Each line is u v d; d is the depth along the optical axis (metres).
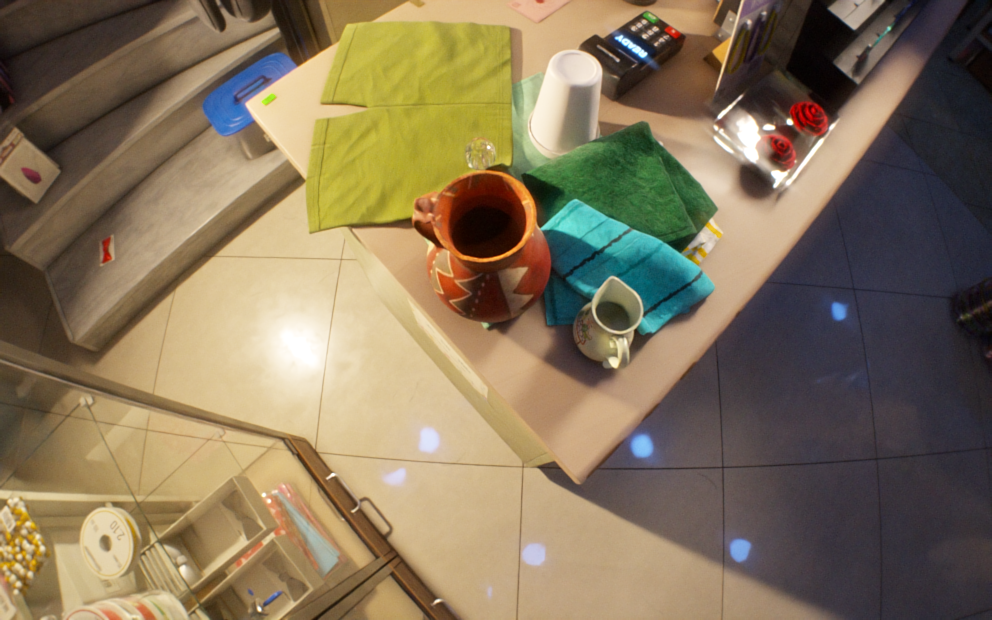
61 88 1.159
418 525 1.302
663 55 0.649
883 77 0.708
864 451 1.372
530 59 0.674
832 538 1.287
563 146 0.581
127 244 1.401
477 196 0.471
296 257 1.549
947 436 1.383
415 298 0.555
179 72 1.407
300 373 1.430
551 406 0.519
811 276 1.565
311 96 0.649
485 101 0.639
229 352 1.444
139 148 1.386
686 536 1.299
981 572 1.221
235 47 1.430
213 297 1.501
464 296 0.486
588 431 0.511
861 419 1.406
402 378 1.433
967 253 1.626
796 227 0.597
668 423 1.403
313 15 1.303
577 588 1.254
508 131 0.623
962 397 1.429
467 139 0.618
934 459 1.358
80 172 1.274
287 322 1.479
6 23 1.099
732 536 1.297
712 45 0.701
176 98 1.361
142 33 1.206
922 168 1.756
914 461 1.358
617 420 0.515
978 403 1.421
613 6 0.721
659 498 1.334
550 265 0.523
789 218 0.601
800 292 1.545
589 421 0.515
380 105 0.637
